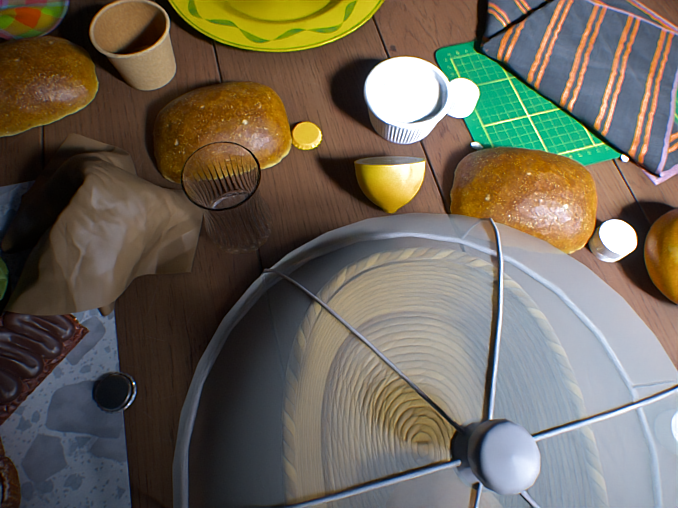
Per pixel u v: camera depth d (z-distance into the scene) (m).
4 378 0.340
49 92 0.457
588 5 0.550
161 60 0.467
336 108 0.491
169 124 0.443
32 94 0.451
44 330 0.362
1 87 0.444
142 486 0.355
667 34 0.539
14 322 0.350
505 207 0.413
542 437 0.226
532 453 0.191
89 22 0.527
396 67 0.471
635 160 0.469
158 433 0.369
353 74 0.509
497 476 0.187
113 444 0.363
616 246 0.418
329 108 0.491
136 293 0.411
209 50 0.516
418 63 0.467
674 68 0.519
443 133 0.483
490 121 0.487
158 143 0.448
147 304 0.408
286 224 0.440
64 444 0.362
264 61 0.512
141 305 0.407
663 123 0.477
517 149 0.437
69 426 0.367
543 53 0.506
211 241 0.431
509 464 0.188
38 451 0.360
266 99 0.452
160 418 0.373
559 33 0.525
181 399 0.379
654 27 0.542
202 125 0.430
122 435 0.366
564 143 0.479
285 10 0.532
